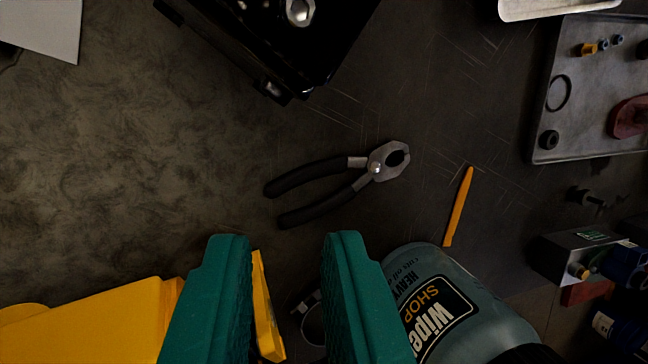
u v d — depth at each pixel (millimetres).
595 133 476
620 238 509
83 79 265
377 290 71
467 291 329
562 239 506
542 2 369
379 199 399
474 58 374
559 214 520
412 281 366
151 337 227
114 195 302
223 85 300
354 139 360
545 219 513
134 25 264
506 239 499
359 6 93
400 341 61
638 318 2077
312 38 92
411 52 347
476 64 378
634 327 2024
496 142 427
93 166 288
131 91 278
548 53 396
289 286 400
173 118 296
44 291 311
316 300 398
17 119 260
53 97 263
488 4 340
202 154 314
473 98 392
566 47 406
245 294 83
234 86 303
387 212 409
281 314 410
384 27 329
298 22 82
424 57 354
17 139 265
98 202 300
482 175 439
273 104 320
